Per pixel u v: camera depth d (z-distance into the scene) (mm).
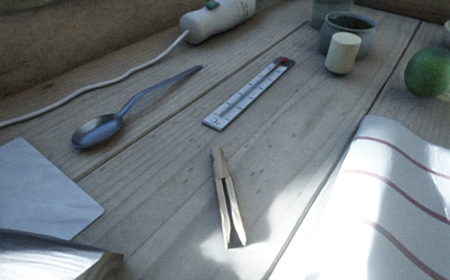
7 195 270
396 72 472
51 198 270
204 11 508
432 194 260
